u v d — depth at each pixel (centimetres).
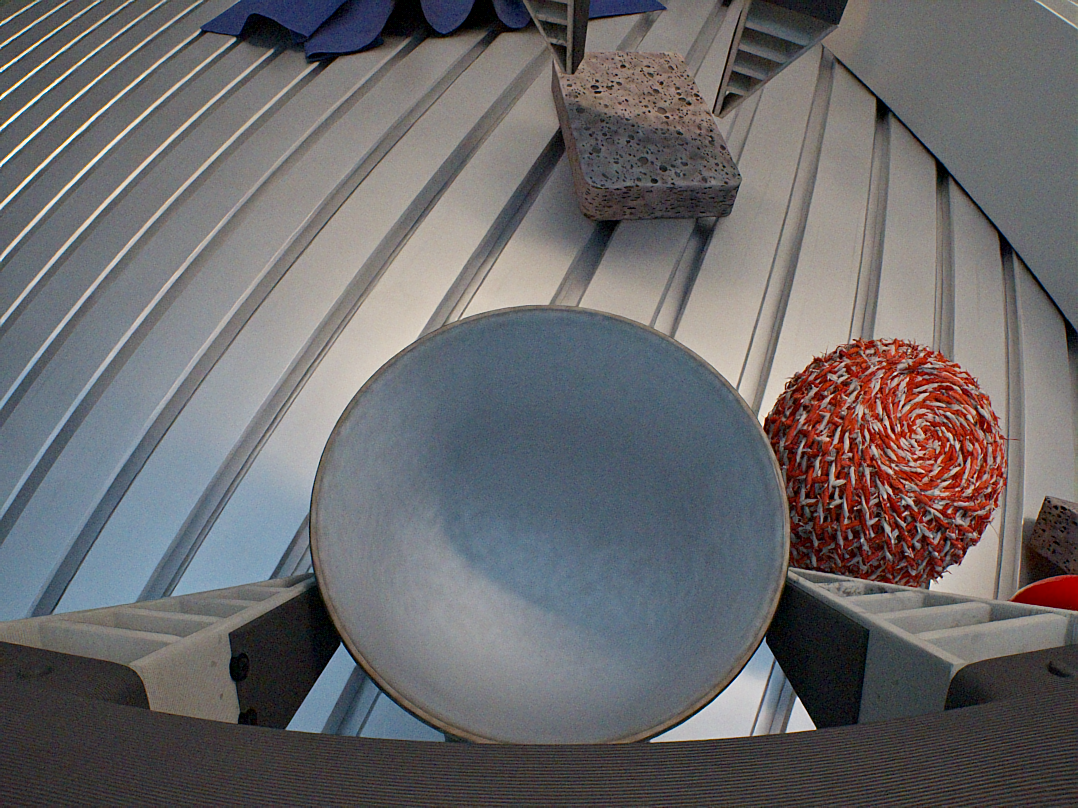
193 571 20.2
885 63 32.7
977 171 29.2
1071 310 25.9
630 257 27.1
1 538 21.1
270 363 24.3
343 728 19.1
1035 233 26.8
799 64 35.9
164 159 30.6
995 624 7.3
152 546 20.6
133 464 22.7
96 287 26.5
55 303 25.8
